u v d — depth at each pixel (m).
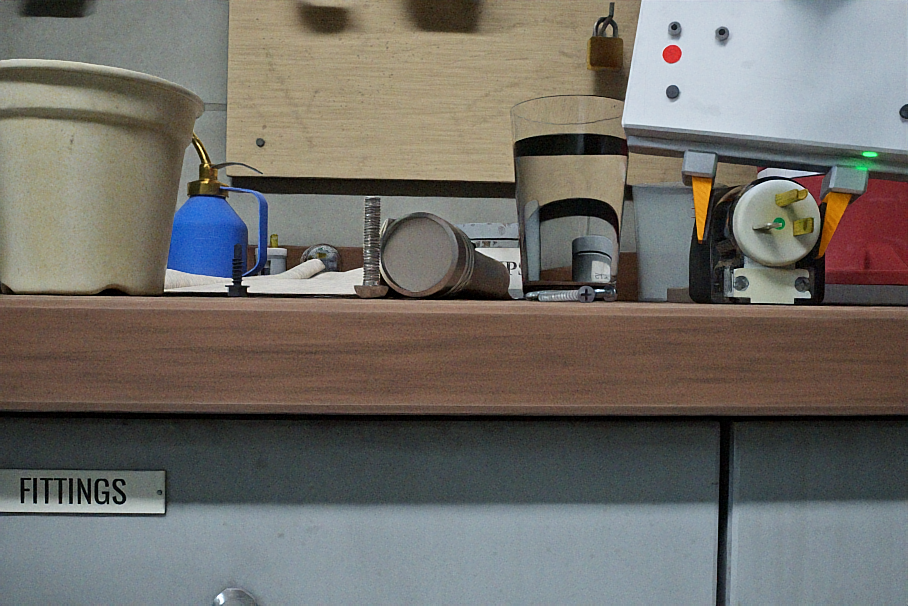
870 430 0.293
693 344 0.262
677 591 0.288
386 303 0.256
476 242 0.694
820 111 0.316
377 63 0.872
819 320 0.264
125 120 0.281
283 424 0.279
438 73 0.877
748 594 0.290
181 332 0.251
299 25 0.866
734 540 0.290
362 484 0.281
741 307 0.265
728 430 0.294
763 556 0.290
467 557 0.283
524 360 0.258
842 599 0.293
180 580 0.277
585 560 0.286
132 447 0.275
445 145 0.878
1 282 0.289
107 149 0.280
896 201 0.508
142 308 0.250
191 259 0.694
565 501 0.286
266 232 0.718
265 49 0.864
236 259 0.330
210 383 0.252
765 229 0.319
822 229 0.330
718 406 0.262
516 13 0.882
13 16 0.866
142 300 0.251
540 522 0.285
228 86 0.862
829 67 0.316
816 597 0.292
